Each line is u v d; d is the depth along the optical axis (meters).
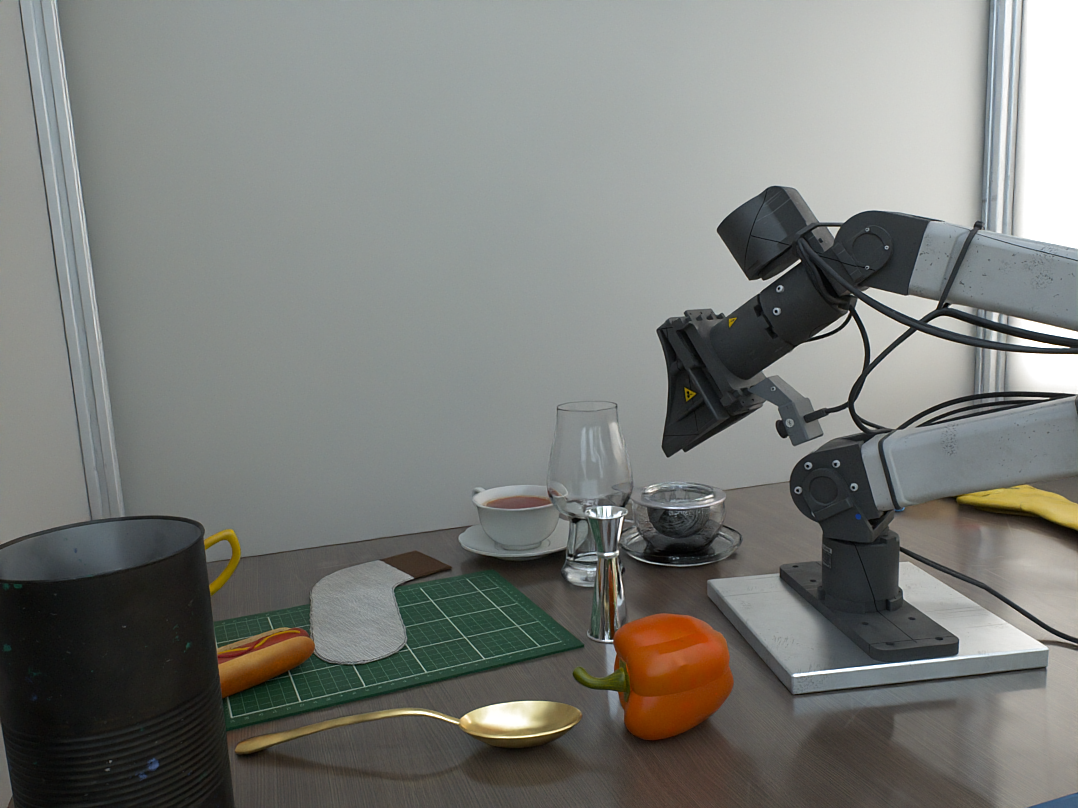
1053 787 0.547
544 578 0.941
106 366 0.974
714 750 0.604
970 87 1.284
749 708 0.657
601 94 1.108
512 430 1.138
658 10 1.115
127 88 0.940
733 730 0.628
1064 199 1.224
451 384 1.103
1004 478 0.679
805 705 0.657
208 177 0.978
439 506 1.122
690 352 0.796
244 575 0.992
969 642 0.709
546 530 1.004
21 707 0.408
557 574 0.951
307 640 0.742
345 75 1.008
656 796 0.555
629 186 1.138
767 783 0.564
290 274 1.022
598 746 0.615
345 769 0.600
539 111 1.086
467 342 1.101
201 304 0.996
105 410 0.953
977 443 0.685
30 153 0.854
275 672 0.719
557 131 1.097
